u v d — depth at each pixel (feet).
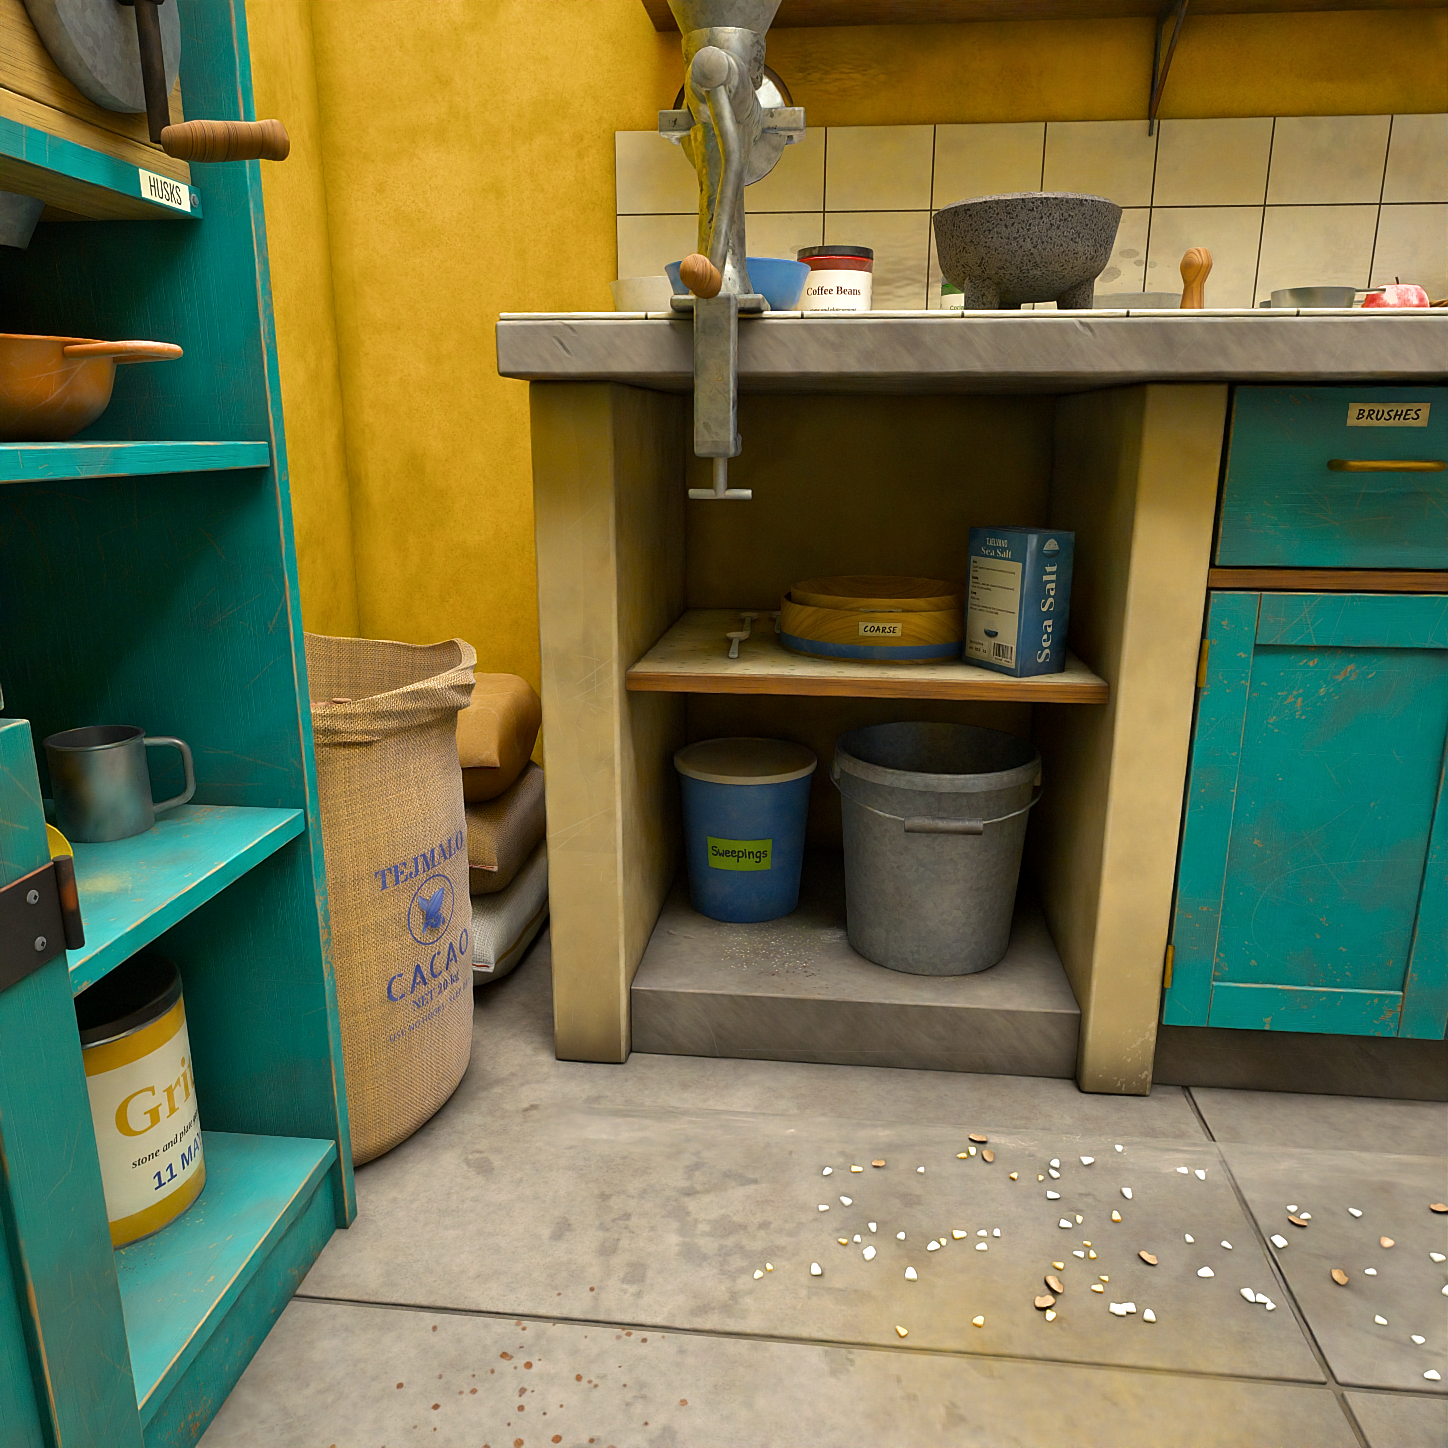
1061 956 4.797
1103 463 4.287
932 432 5.449
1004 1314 3.259
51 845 2.813
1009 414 5.391
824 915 5.221
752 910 5.105
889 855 4.540
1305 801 3.989
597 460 3.927
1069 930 4.647
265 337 2.915
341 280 5.607
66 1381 1.735
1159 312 3.409
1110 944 4.178
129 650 3.165
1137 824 4.053
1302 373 3.400
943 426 5.437
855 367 3.527
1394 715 3.882
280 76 5.052
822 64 5.142
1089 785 4.355
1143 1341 3.165
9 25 2.208
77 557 3.111
